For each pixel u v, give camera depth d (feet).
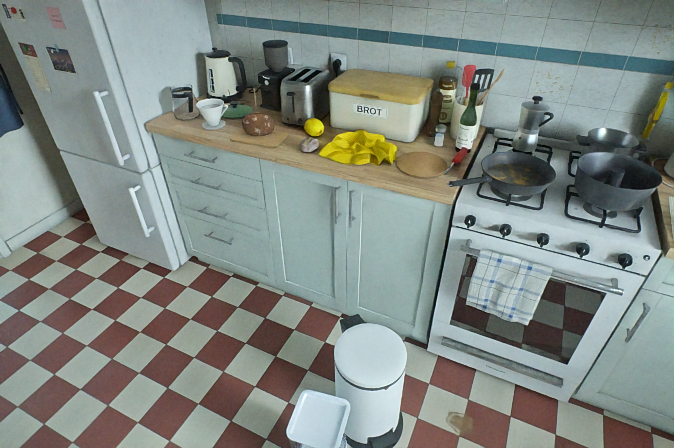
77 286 7.761
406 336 6.787
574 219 4.429
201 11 6.806
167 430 5.623
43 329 6.982
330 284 6.633
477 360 6.009
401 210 5.217
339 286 6.521
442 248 5.230
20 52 6.204
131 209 7.280
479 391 6.028
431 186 4.833
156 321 7.093
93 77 5.794
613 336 4.848
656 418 5.232
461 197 4.777
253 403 5.916
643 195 4.035
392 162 5.262
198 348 6.656
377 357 4.829
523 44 5.312
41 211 8.919
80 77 5.916
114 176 6.939
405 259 5.640
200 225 7.260
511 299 4.845
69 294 7.604
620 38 4.851
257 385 6.135
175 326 7.005
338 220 5.749
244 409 5.846
